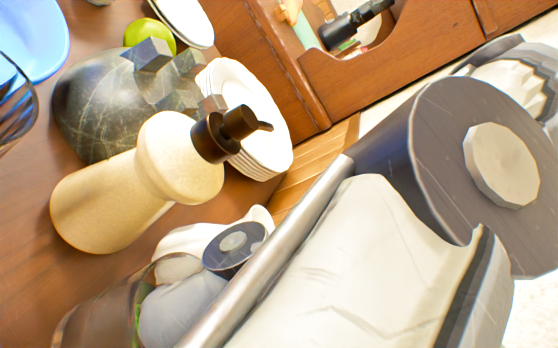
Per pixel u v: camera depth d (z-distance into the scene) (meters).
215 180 0.206
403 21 0.699
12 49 0.251
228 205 0.423
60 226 0.216
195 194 0.192
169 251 0.266
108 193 0.204
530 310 0.148
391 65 0.742
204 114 0.314
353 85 0.782
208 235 0.260
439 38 0.694
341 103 0.808
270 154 0.513
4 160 0.220
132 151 0.208
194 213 0.361
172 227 0.324
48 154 0.247
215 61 0.453
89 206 0.208
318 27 1.537
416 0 0.676
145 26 0.348
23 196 0.220
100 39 0.349
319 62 0.781
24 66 0.253
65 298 0.215
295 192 0.506
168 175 0.179
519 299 0.156
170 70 0.310
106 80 0.256
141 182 0.197
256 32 0.780
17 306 0.192
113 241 0.227
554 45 0.454
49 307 0.206
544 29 0.556
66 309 0.213
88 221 0.212
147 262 0.282
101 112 0.254
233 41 0.804
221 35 0.805
